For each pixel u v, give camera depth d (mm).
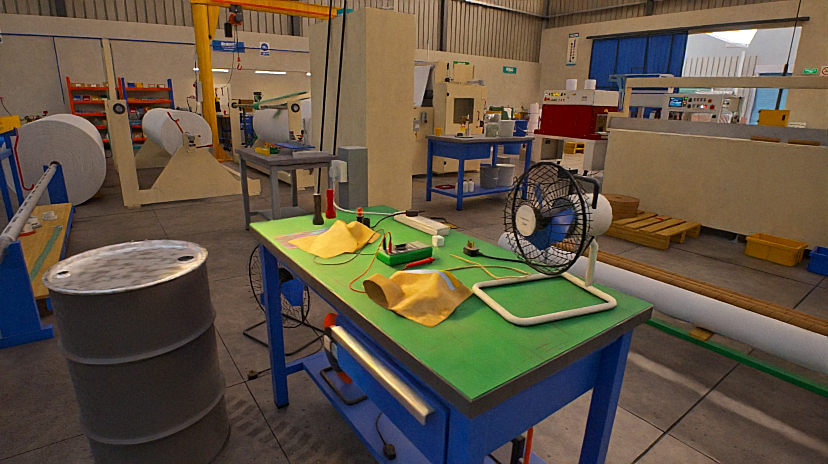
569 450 1592
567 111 7979
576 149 11626
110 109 4656
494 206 5434
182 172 5254
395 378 886
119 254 1482
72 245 3692
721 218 4202
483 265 1213
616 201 4390
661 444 1618
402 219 1630
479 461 770
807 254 3843
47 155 4756
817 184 3541
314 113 4501
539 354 791
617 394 1073
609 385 1049
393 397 922
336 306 1039
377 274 1029
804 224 3658
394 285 1010
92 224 4329
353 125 3862
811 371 2070
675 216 4565
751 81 4261
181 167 5233
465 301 1001
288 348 2230
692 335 2091
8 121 3740
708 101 5976
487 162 9527
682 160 4419
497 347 813
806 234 3656
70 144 4860
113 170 7662
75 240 3826
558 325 897
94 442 1333
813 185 3565
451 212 5090
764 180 3857
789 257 3509
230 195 5766
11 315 2118
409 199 4154
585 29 17877
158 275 1313
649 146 4675
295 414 1756
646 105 7041
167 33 11161
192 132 5424
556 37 19056
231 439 1611
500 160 6298
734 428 1695
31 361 2032
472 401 668
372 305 972
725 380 2008
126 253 1493
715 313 2040
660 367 2114
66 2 9893
